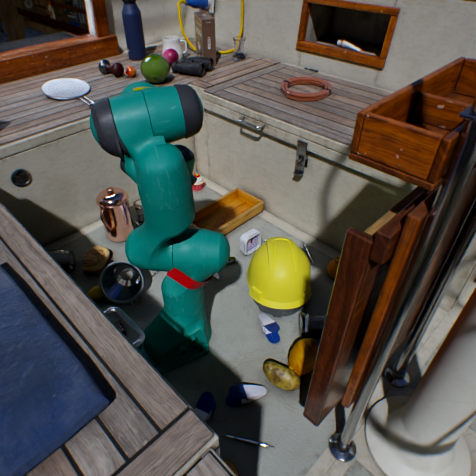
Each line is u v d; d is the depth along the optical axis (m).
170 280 1.016
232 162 1.661
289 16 1.733
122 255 1.446
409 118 0.579
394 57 1.485
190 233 0.925
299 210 1.500
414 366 1.083
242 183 1.677
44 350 0.602
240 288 1.312
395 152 0.464
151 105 0.722
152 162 0.720
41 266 0.804
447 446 0.808
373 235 0.531
